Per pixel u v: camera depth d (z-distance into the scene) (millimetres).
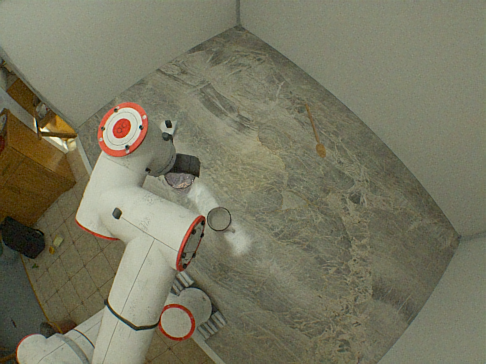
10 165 965
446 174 773
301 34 990
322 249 851
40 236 1406
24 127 1178
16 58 498
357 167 973
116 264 1455
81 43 725
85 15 637
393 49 664
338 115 1068
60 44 645
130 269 231
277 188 937
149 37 974
